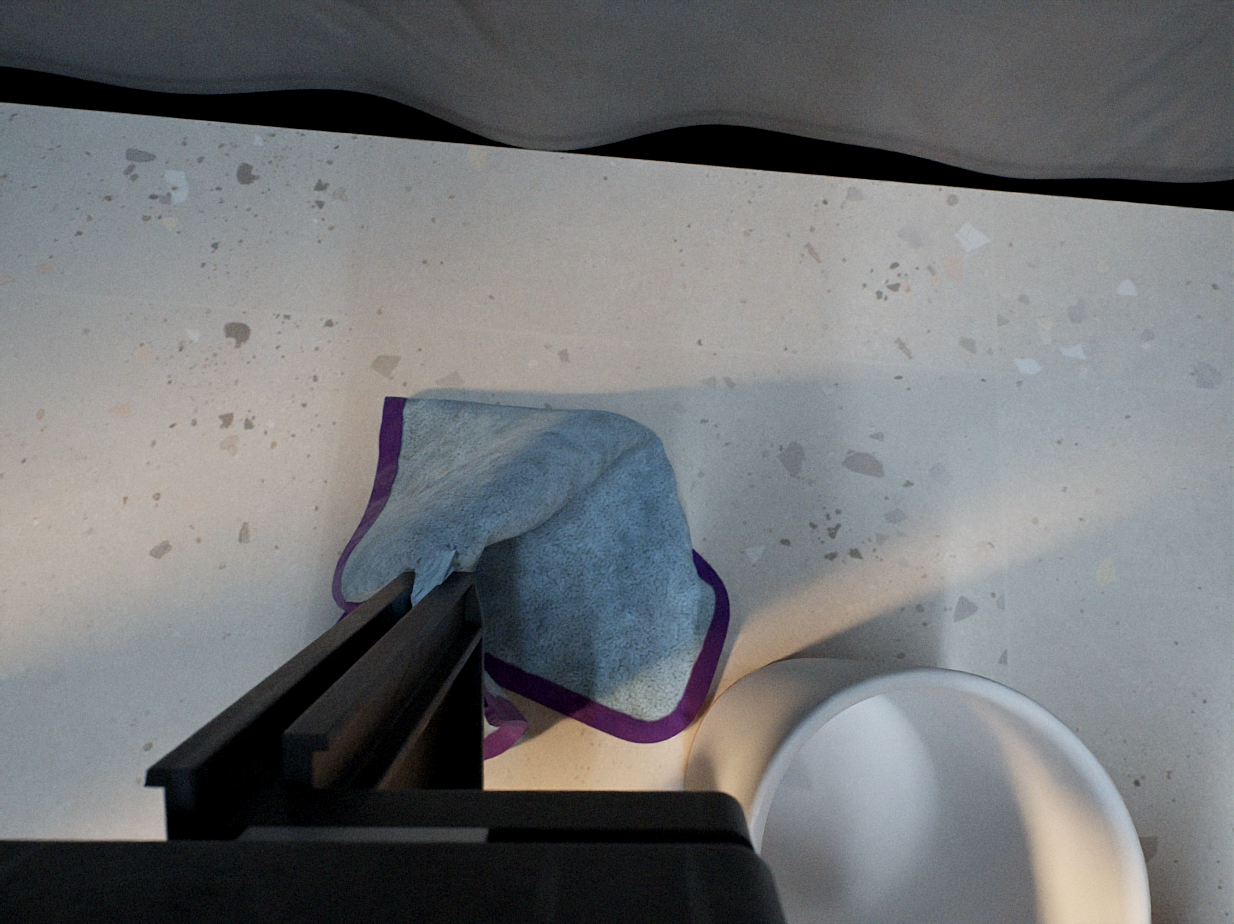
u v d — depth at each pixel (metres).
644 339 0.287
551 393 0.281
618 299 0.290
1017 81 0.263
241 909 0.056
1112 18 0.233
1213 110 0.270
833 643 0.264
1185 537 0.277
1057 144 0.288
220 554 0.263
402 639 0.110
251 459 0.271
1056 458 0.282
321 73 0.298
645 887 0.058
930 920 0.208
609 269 0.293
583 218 0.298
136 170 0.295
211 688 0.253
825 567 0.270
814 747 0.239
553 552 0.264
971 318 0.294
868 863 0.232
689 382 0.284
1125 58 0.246
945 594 0.269
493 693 0.184
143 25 0.270
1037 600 0.270
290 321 0.284
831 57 0.268
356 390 0.278
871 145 0.308
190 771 0.072
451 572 0.146
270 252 0.290
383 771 0.093
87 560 0.261
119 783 0.246
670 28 0.256
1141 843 0.252
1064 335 0.293
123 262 0.286
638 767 0.252
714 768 0.193
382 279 0.289
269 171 0.297
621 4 0.240
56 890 0.058
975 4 0.240
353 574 0.175
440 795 0.078
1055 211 0.306
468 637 0.143
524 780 0.250
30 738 0.248
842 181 0.305
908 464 0.279
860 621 0.266
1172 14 0.229
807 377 0.286
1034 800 0.180
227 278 0.286
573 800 0.077
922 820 0.234
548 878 0.059
